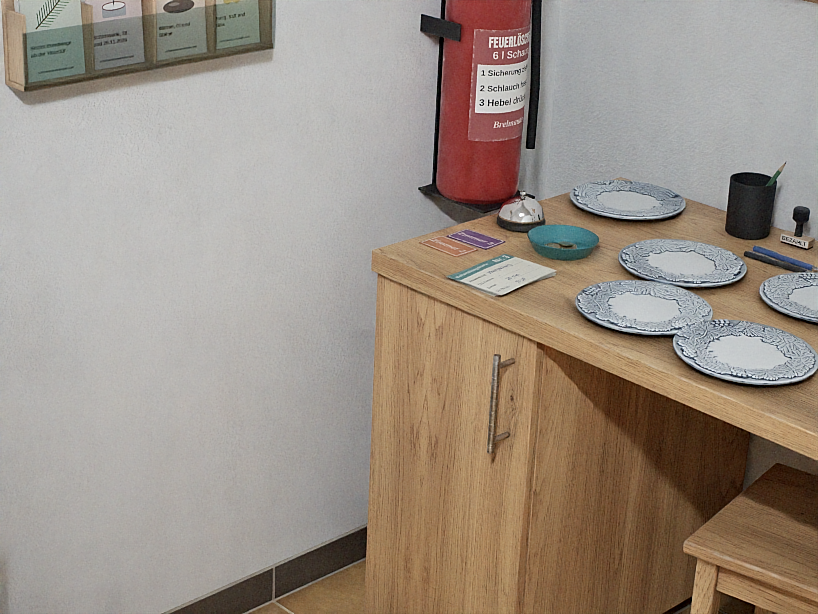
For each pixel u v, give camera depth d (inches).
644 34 120.96
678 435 114.66
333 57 111.25
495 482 105.65
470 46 113.65
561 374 102.67
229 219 109.17
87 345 104.08
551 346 98.30
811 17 110.60
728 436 119.56
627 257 106.64
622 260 106.39
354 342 121.41
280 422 118.51
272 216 111.80
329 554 126.37
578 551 110.25
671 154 121.81
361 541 128.58
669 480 115.67
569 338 97.08
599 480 109.39
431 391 108.01
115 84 99.47
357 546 128.43
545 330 98.34
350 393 122.82
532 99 117.64
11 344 99.97
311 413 120.51
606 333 96.95
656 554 117.53
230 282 110.96
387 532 114.92
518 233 112.12
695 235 113.33
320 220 115.10
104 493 108.86
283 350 116.48
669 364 93.27
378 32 113.47
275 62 107.79
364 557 129.47
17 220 97.54
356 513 127.55
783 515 102.81
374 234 119.37
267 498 120.00
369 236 119.07
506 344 101.90
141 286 105.68
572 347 97.08
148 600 114.72
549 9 125.28
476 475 106.80
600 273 105.88
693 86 118.91
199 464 114.14
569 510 107.98
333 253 117.01
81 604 110.45
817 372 93.16
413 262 106.20
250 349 114.18
